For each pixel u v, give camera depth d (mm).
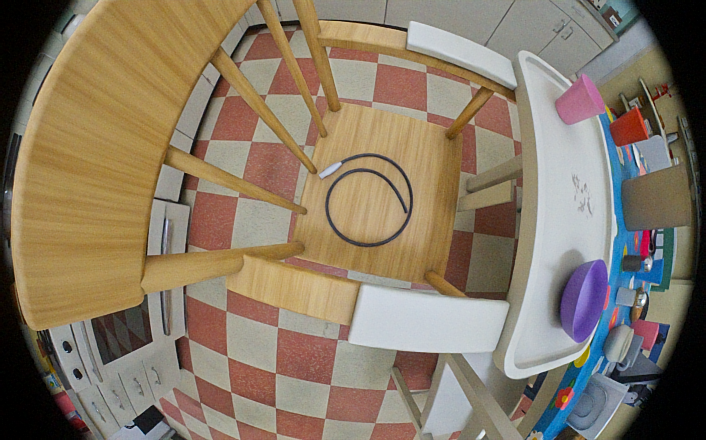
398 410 830
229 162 972
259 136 985
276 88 1016
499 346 159
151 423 558
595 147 187
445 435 788
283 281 186
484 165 968
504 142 984
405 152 397
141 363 473
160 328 626
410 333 165
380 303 168
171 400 791
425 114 996
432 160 396
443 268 374
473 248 925
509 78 194
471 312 166
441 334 165
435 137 401
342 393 847
